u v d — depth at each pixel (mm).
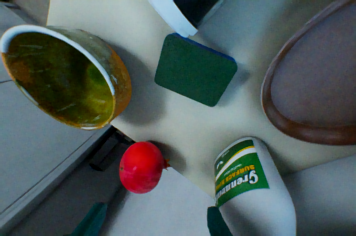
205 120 268
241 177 213
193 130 284
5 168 618
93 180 1210
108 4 205
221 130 273
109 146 1047
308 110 223
